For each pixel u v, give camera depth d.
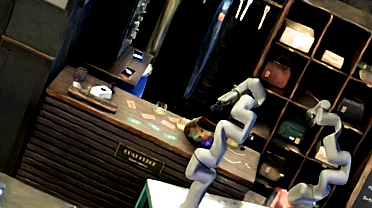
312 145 7.011
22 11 5.284
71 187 5.731
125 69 6.202
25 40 5.355
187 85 6.916
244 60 7.288
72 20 5.379
